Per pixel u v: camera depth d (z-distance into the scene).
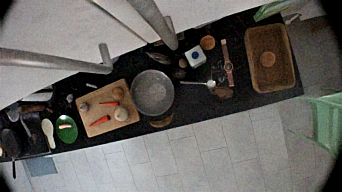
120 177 1.981
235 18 0.729
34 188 2.424
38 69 0.202
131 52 0.857
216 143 1.683
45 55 0.106
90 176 2.089
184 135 1.752
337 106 0.787
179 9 0.165
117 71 0.884
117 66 0.882
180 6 0.159
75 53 0.195
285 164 1.540
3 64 0.079
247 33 0.668
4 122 1.160
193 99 0.806
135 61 0.856
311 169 1.476
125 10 0.138
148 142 1.853
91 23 0.141
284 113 1.508
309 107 1.446
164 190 1.863
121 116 0.813
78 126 0.976
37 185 2.390
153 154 1.853
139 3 0.071
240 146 1.631
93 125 0.908
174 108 0.831
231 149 1.654
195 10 0.177
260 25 0.707
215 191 1.728
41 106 1.003
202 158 1.730
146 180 1.903
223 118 1.647
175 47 0.164
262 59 0.686
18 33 0.112
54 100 1.004
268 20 0.696
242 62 0.741
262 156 1.588
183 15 0.181
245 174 1.641
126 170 1.952
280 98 0.715
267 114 1.547
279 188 1.569
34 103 1.045
